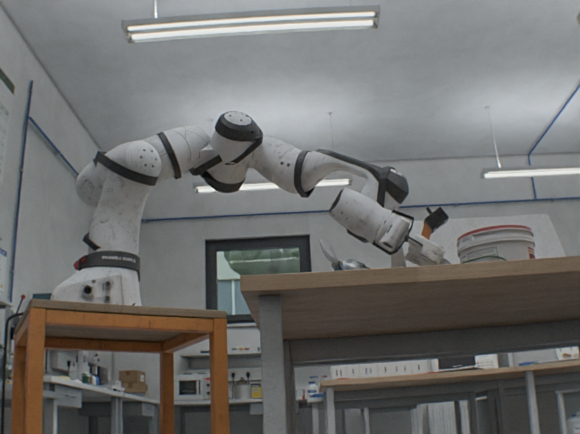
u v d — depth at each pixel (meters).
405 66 5.763
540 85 6.149
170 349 1.513
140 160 1.381
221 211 7.636
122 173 1.376
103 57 5.380
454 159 7.774
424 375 3.735
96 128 6.618
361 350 1.799
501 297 1.375
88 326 1.171
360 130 6.976
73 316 1.154
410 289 1.234
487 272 1.176
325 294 1.236
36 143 5.265
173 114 6.430
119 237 1.378
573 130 7.154
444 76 5.950
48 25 4.886
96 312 1.184
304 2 4.828
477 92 6.258
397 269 1.183
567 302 1.502
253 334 7.159
